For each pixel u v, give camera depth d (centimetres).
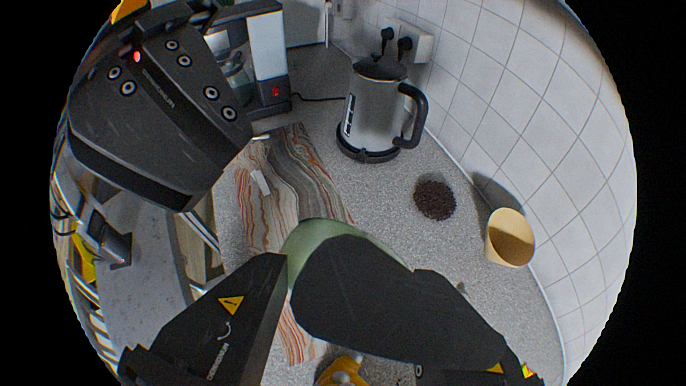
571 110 24.8
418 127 47.4
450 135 59.0
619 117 11.4
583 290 26.3
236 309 7.4
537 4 18.9
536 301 38.2
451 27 42.8
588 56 14.0
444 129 60.3
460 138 55.8
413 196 53.6
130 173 6.5
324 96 75.3
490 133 46.1
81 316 22.9
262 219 48.8
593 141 21.7
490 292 40.6
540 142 34.2
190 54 7.8
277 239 46.4
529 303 38.2
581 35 12.1
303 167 57.2
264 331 7.5
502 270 43.2
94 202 27.8
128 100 5.2
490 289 41.0
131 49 5.7
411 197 53.5
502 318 37.1
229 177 54.9
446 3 39.8
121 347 24.5
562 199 32.1
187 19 7.6
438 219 49.2
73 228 50.7
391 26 55.4
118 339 25.5
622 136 12.2
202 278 124.5
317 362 33.6
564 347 27.9
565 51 19.9
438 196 51.9
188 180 6.6
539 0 17.4
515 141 40.2
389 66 44.8
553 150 31.7
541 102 30.8
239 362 5.4
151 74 6.7
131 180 6.5
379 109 47.9
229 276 8.9
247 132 9.2
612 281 15.8
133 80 5.4
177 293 35.8
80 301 30.6
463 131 53.9
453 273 43.3
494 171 48.5
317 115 69.2
